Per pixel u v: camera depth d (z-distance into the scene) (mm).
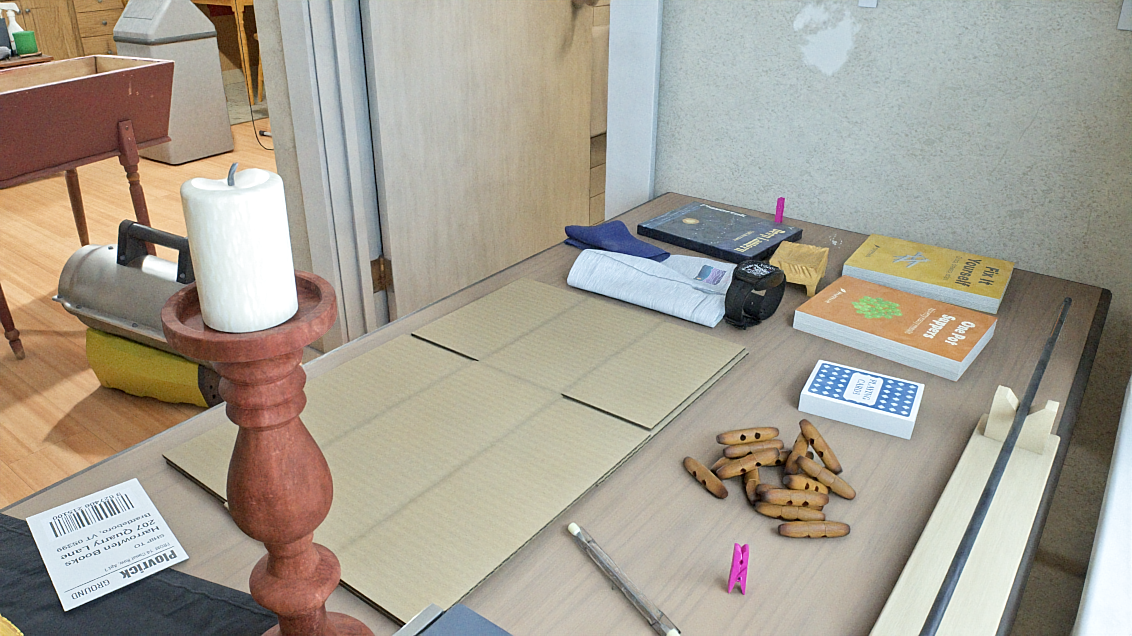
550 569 520
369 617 483
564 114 2342
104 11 6023
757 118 1184
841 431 662
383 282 2073
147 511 564
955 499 561
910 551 534
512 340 788
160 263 2000
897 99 1056
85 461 1835
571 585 508
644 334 801
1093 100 921
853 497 579
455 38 1965
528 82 2195
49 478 1775
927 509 573
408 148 1960
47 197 3614
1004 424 617
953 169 1044
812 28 1090
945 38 995
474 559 518
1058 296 904
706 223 1072
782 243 949
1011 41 951
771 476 608
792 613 487
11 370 2206
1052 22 919
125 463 617
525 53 2155
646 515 568
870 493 590
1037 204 997
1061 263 1003
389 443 632
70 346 2335
